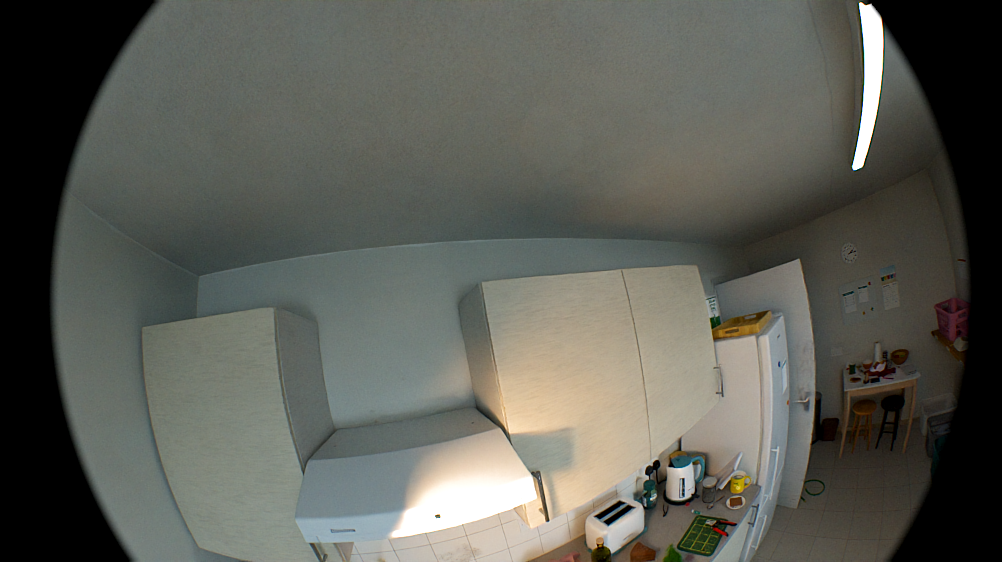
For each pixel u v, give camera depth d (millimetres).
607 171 667
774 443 715
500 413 625
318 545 328
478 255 1013
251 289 646
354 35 185
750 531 613
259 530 264
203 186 259
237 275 624
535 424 615
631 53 280
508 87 354
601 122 464
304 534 250
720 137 487
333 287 782
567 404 659
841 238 1084
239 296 619
